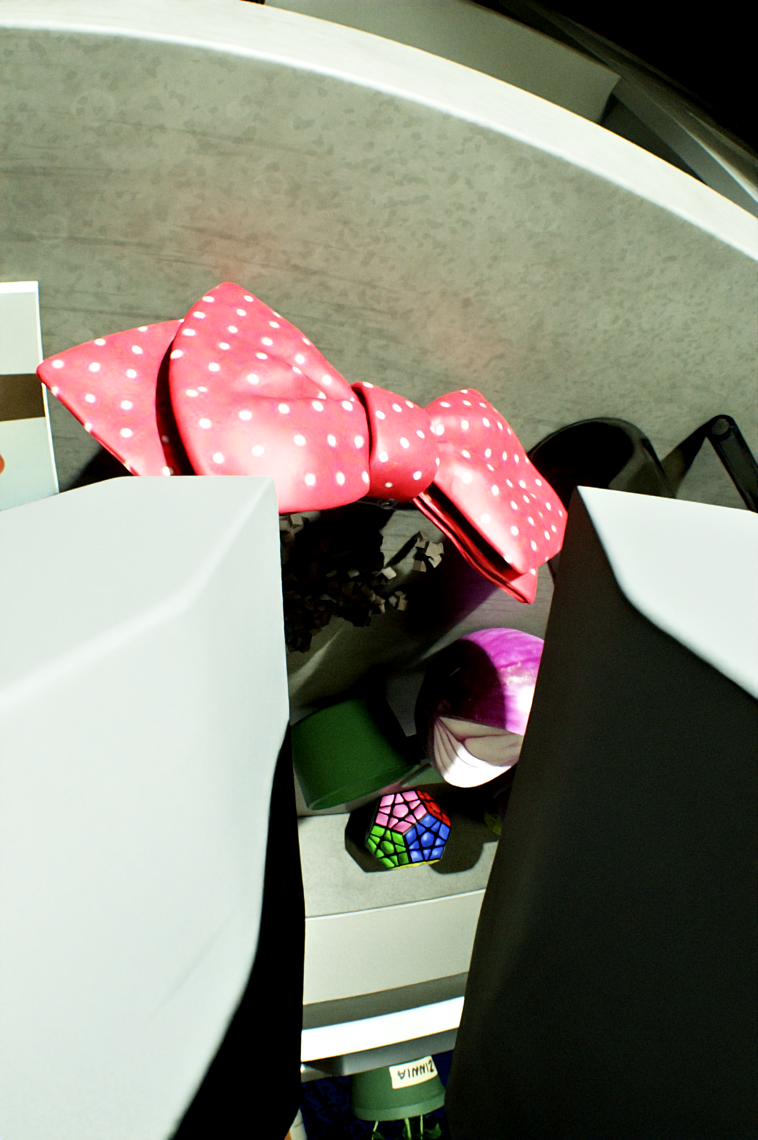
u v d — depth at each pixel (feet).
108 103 0.284
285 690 0.196
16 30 0.228
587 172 0.372
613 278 0.455
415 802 1.930
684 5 2.393
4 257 0.350
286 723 0.198
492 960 0.165
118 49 0.257
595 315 0.487
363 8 1.230
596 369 0.542
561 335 0.503
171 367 0.350
